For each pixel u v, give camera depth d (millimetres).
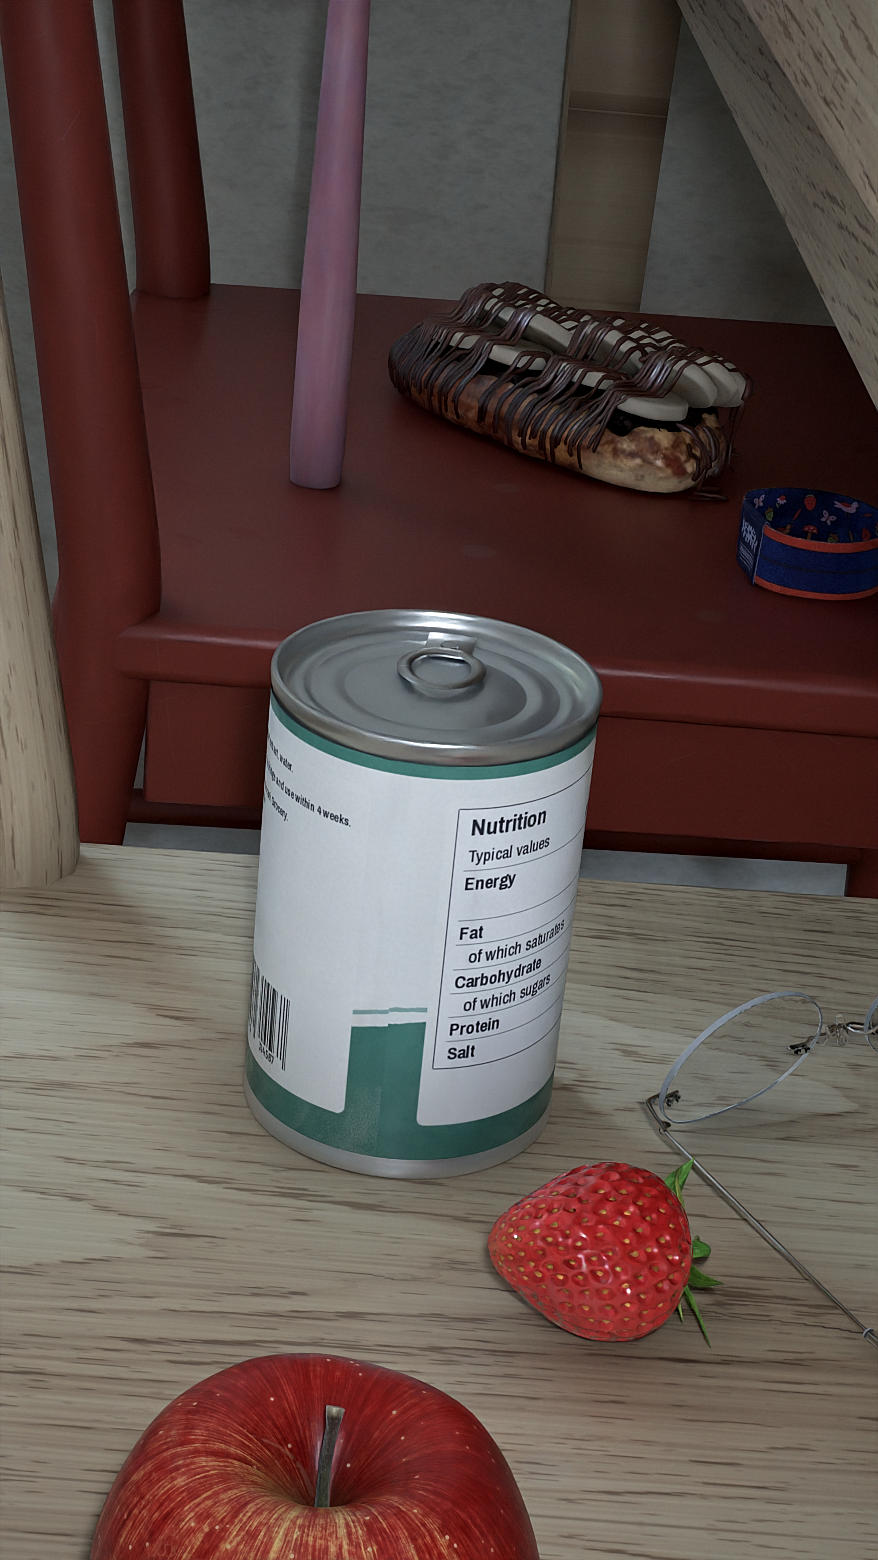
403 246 1508
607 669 909
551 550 994
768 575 972
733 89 882
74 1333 567
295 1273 592
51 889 735
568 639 921
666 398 1056
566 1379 568
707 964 730
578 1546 523
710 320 1279
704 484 1073
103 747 920
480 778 584
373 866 594
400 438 1090
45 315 860
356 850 594
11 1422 540
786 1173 644
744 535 989
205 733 928
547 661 635
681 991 716
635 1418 558
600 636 926
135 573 896
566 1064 678
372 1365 461
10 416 687
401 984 605
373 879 595
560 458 1066
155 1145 631
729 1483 543
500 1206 621
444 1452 441
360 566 964
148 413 1090
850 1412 566
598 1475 542
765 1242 618
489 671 625
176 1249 596
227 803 940
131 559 893
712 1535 529
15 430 689
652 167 1367
